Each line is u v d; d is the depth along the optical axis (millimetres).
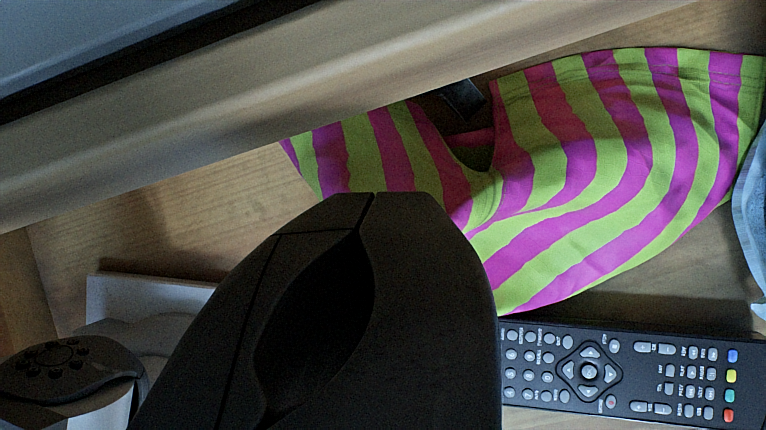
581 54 268
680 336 250
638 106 239
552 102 255
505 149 241
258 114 70
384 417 77
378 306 96
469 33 61
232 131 76
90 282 323
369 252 112
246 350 91
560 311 280
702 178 237
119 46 80
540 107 256
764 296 243
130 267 332
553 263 259
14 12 79
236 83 64
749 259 229
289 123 81
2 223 95
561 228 253
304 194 305
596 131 222
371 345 88
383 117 242
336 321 127
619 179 216
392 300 97
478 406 76
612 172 213
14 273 330
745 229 233
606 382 258
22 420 175
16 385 191
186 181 320
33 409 183
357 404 79
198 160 89
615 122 230
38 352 209
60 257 342
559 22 68
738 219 236
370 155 212
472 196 188
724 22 255
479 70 83
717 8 256
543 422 285
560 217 246
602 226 244
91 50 78
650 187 224
